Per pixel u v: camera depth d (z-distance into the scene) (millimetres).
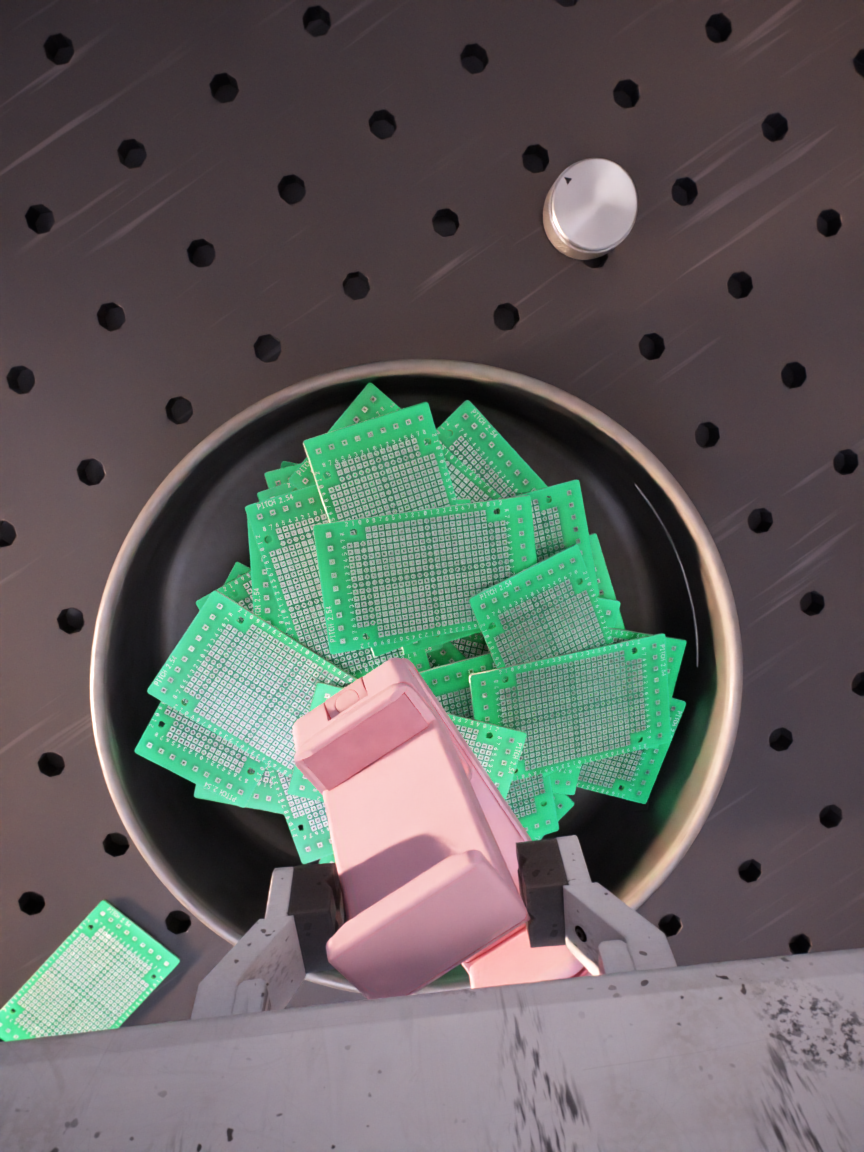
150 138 383
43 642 408
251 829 420
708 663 361
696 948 451
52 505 400
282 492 332
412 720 233
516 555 338
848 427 421
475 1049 146
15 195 382
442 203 395
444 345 403
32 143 380
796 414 418
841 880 451
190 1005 436
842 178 405
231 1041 152
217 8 378
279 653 333
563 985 156
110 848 429
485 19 386
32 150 381
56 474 399
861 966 153
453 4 384
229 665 333
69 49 387
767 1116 131
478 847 193
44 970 427
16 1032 430
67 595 406
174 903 429
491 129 392
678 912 447
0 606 405
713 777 346
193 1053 150
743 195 403
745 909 450
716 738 350
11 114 378
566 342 406
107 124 381
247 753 349
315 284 395
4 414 394
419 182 393
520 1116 135
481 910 178
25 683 410
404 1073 143
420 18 384
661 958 167
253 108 384
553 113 393
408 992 183
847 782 444
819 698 437
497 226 398
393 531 324
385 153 390
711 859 445
